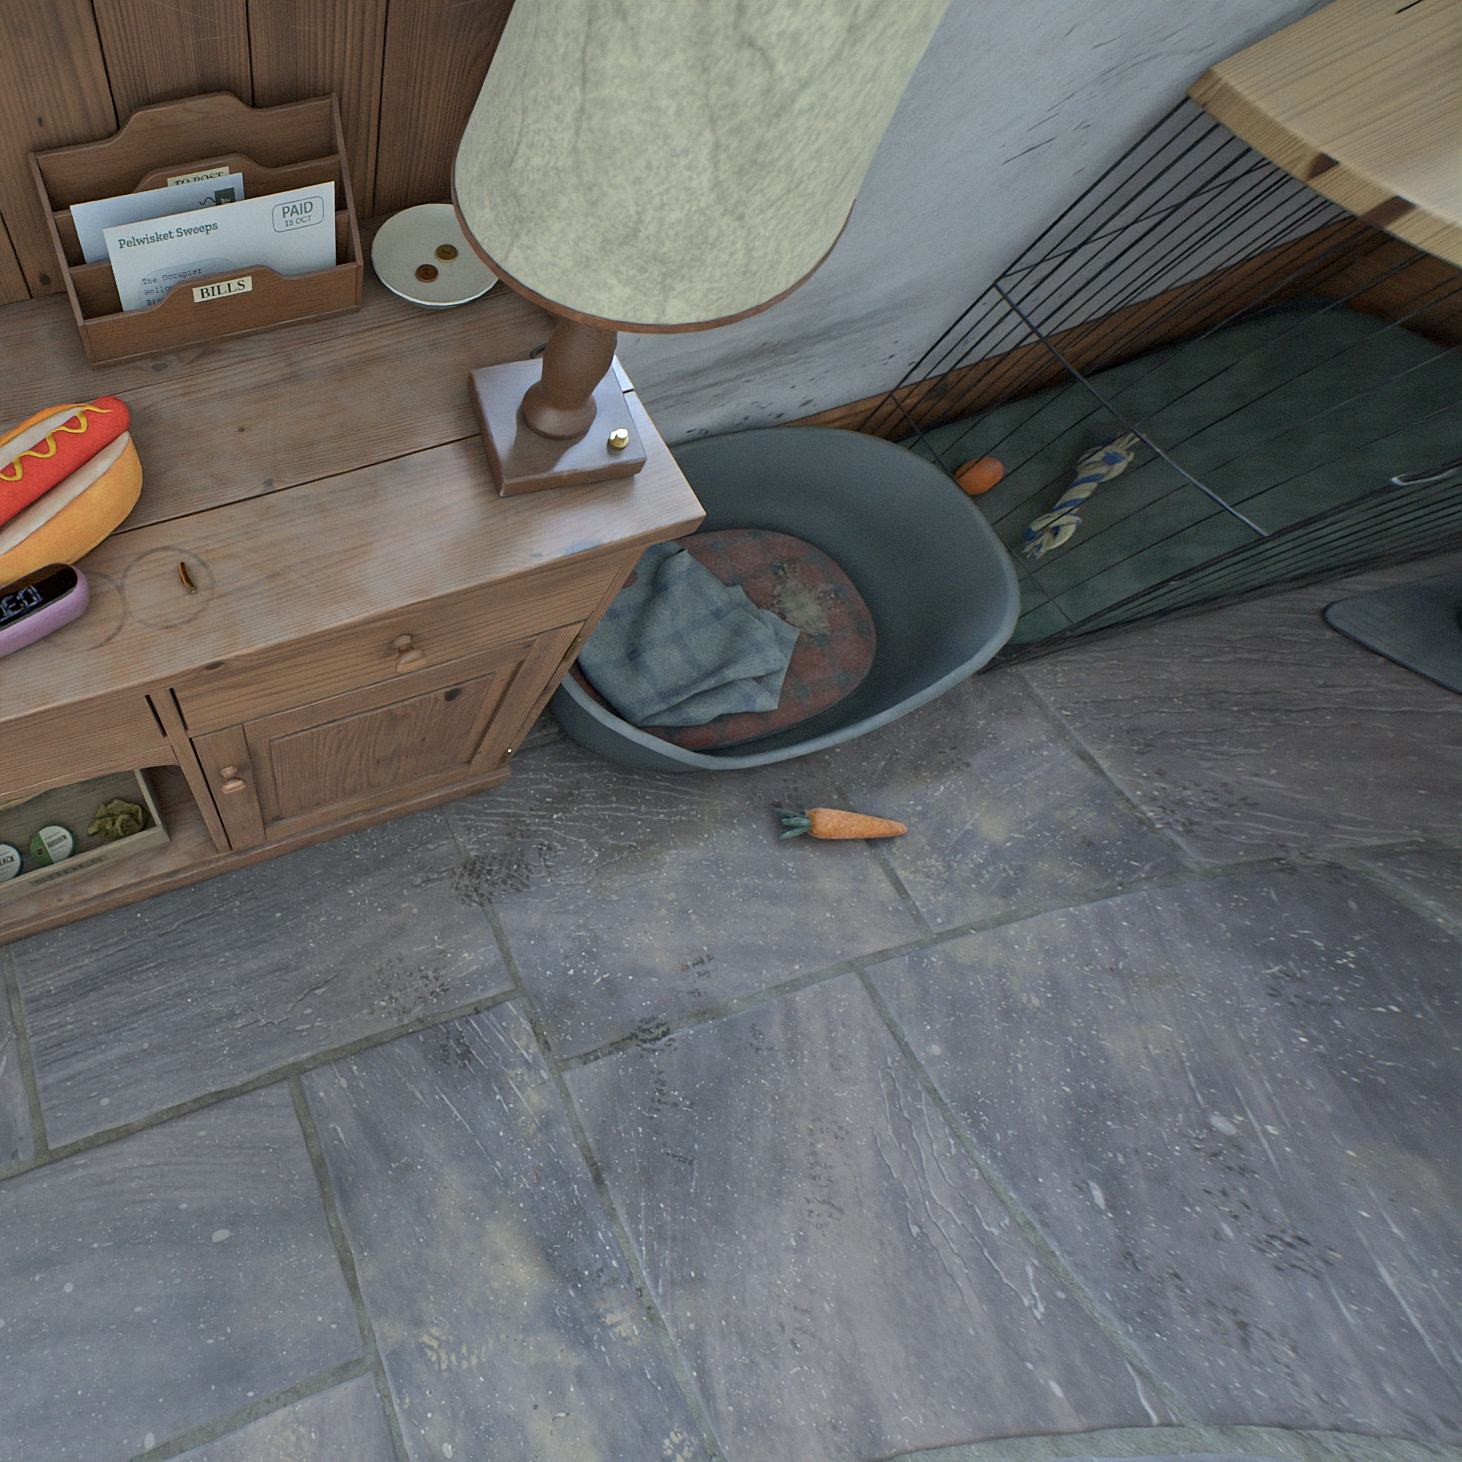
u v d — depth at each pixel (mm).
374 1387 1289
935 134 1196
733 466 1656
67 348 889
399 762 1320
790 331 1442
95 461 758
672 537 830
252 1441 1269
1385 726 1654
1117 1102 1434
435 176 932
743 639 1595
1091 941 1519
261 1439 1269
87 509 746
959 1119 1420
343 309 896
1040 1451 1296
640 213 521
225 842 1412
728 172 500
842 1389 1297
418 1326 1315
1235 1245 1383
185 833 1482
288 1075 1443
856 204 1243
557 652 1093
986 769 1630
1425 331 1849
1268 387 1817
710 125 484
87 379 874
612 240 536
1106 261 1605
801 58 467
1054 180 1370
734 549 1710
